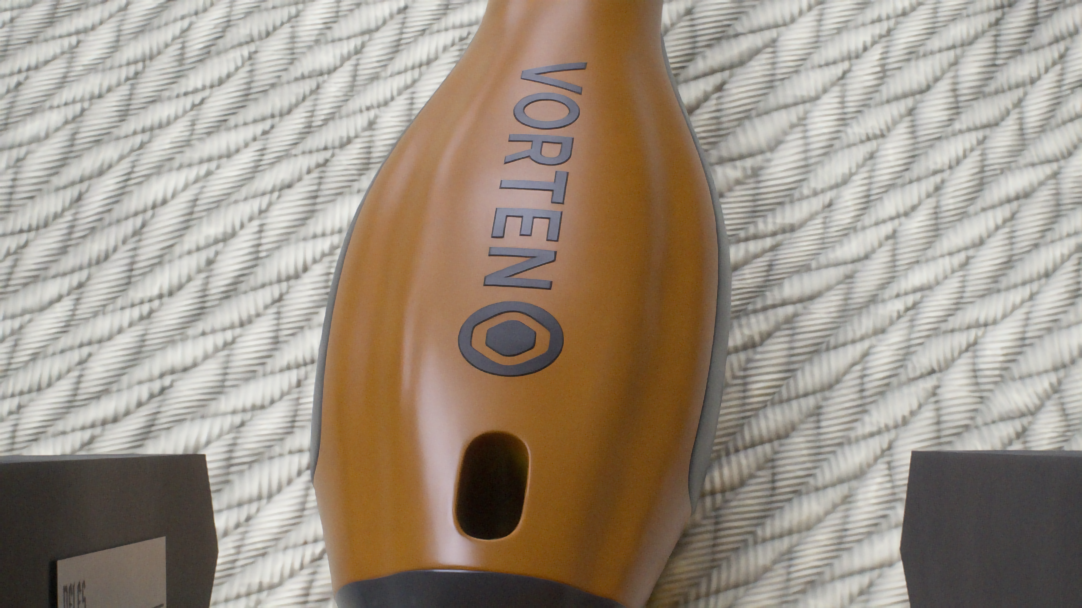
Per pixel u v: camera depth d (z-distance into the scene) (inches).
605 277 9.18
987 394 10.27
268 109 11.14
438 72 11.23
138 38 11.38
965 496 6.35
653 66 10.07
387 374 9.11
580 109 9.64
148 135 11.08
